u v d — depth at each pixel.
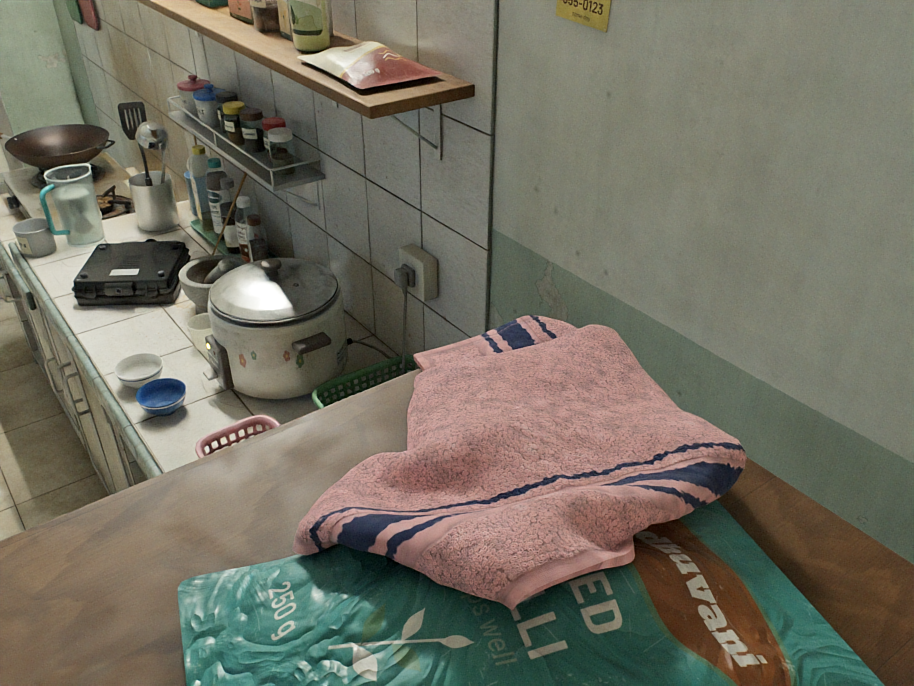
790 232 0.897
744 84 0.883
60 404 2.963
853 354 0.884
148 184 2.304
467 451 0.375
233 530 0.407
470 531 0.302
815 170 0.849
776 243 0.916
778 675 0.302
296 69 1.311
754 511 0.420
